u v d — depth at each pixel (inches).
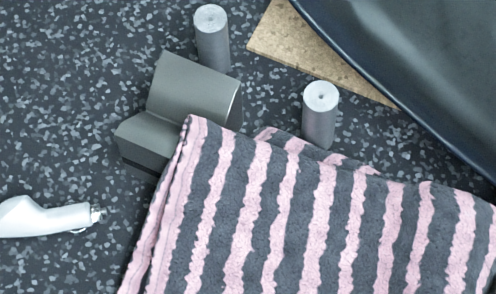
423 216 19.13
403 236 19.11
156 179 21.24
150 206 19.94
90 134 22.29
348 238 19.61
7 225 20.51
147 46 23.36
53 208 20.96
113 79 22.96
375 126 22.15
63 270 20.78
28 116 22.57
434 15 22.90
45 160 22.02
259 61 23.06
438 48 22.48
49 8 23.97
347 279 19.21
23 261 20.90
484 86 21.96
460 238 18.66
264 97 22.59
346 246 19.54
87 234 21.15
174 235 19.54
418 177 21.52
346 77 22.58
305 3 22.25
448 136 20.57
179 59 20.84
